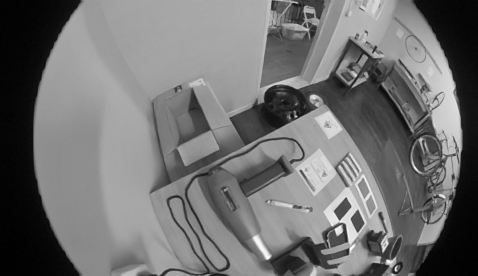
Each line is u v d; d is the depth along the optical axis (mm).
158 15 316
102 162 171
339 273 203
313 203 319
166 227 274
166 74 610
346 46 1145
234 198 261
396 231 685
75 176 78
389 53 1287
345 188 333
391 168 1107
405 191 929
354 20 736
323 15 809
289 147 388
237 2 437
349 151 387
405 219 720
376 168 1116
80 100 117
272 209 314
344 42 1059
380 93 1780
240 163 364
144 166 364
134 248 136
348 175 347
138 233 178
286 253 250
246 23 577
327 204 316
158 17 325
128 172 262
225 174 291
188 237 266
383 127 1395
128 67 419
